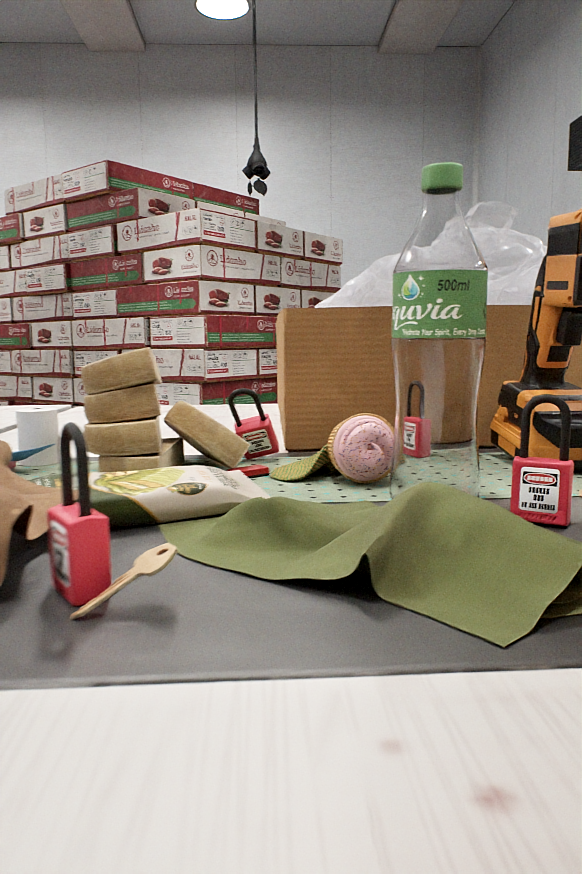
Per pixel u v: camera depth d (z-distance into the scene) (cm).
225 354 314.5
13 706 22.6
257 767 19.2
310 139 686.8
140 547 40.2
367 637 27.6
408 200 700.6
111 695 23.3
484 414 74.4
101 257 340.4
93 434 56.6
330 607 30.7
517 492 44.1
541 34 539.0
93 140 676.1
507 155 616.4
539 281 60.7
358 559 32.6
